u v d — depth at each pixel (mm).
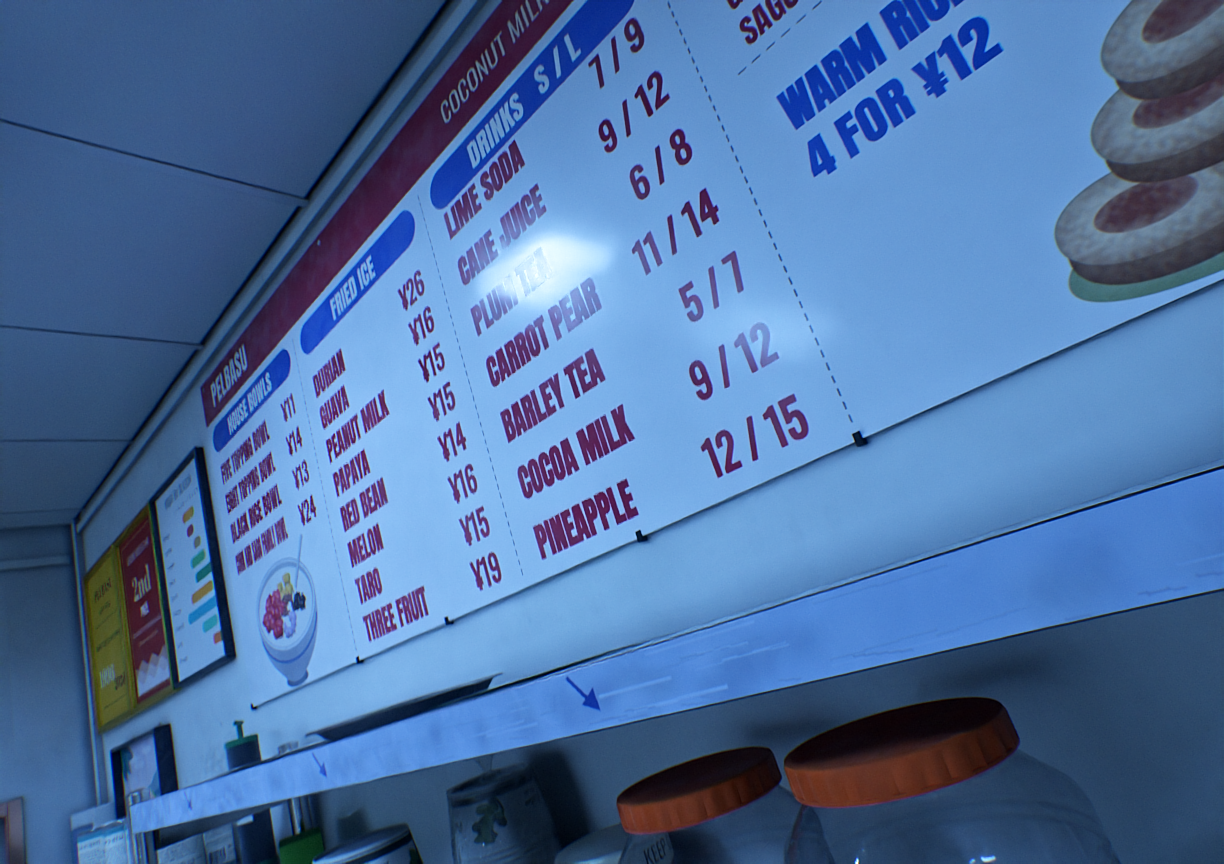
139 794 1246
